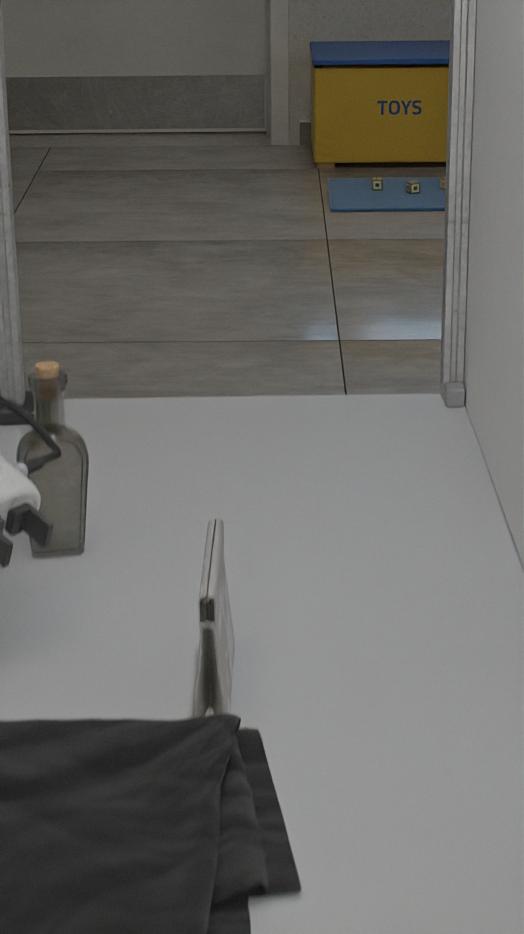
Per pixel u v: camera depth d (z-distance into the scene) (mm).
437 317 4345
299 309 4419
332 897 934
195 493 1444
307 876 951
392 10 6099
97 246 5003
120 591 1277
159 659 1181
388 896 934
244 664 1173
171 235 5109
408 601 1257
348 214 5320
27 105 6430
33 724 1049
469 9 1516
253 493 1443
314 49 5952
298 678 1154
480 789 1029
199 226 5203
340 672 1161
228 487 1456
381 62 5753
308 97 6209
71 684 1150
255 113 6437
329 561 1321
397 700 1126
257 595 1269
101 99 6421
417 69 5776
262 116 6441
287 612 1243
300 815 1006
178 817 975
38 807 985
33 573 1306
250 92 6409
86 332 4261
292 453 1525
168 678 1156
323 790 1030
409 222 5222
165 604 1257
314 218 5278
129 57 6367
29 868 931
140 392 3857
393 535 1363
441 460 1506
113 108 6433
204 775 1003
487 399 1485
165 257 4887
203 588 1058
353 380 3917
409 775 1044
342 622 1228
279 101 6200
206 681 1076
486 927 908
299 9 6099
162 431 1577
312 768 1052
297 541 1355
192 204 5457
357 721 1103
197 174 5845
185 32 6333
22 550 1344
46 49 6357
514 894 934
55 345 4170
